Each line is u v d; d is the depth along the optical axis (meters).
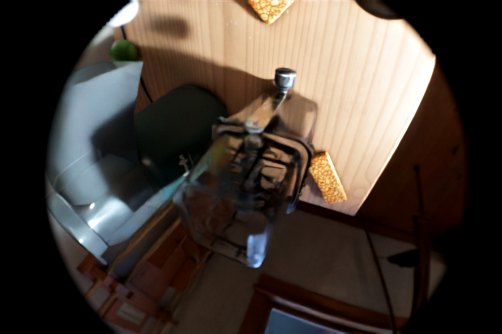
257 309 1.066
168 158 0.250
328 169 0.344
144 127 0.243
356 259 1.342
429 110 0.924
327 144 0.330
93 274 0.399
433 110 0.914
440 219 1.301
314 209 1.670
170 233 0.723
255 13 0.242
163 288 0.779
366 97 0.260
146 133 0.239
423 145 1.052
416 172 1.113
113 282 0.442
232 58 0.295
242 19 0.252
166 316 0.743
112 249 0.500
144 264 0.626
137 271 0.601
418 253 0.899
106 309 0.491
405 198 1.323
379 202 1.436
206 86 0.344
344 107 0.281
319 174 0.358
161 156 0.242
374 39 0.212
